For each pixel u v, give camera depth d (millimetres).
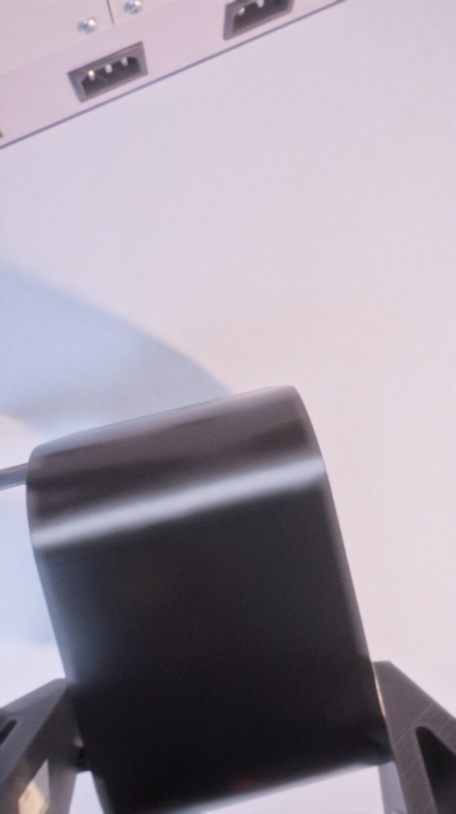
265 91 177
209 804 113
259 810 188
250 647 109
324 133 178
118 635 107
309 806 189
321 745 111
